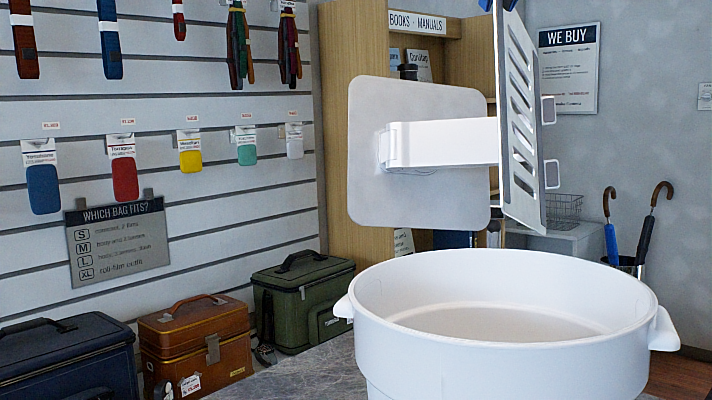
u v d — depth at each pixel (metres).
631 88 2.778
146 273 1.570
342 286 1.763
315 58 1.991
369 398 0.619
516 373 0.475
